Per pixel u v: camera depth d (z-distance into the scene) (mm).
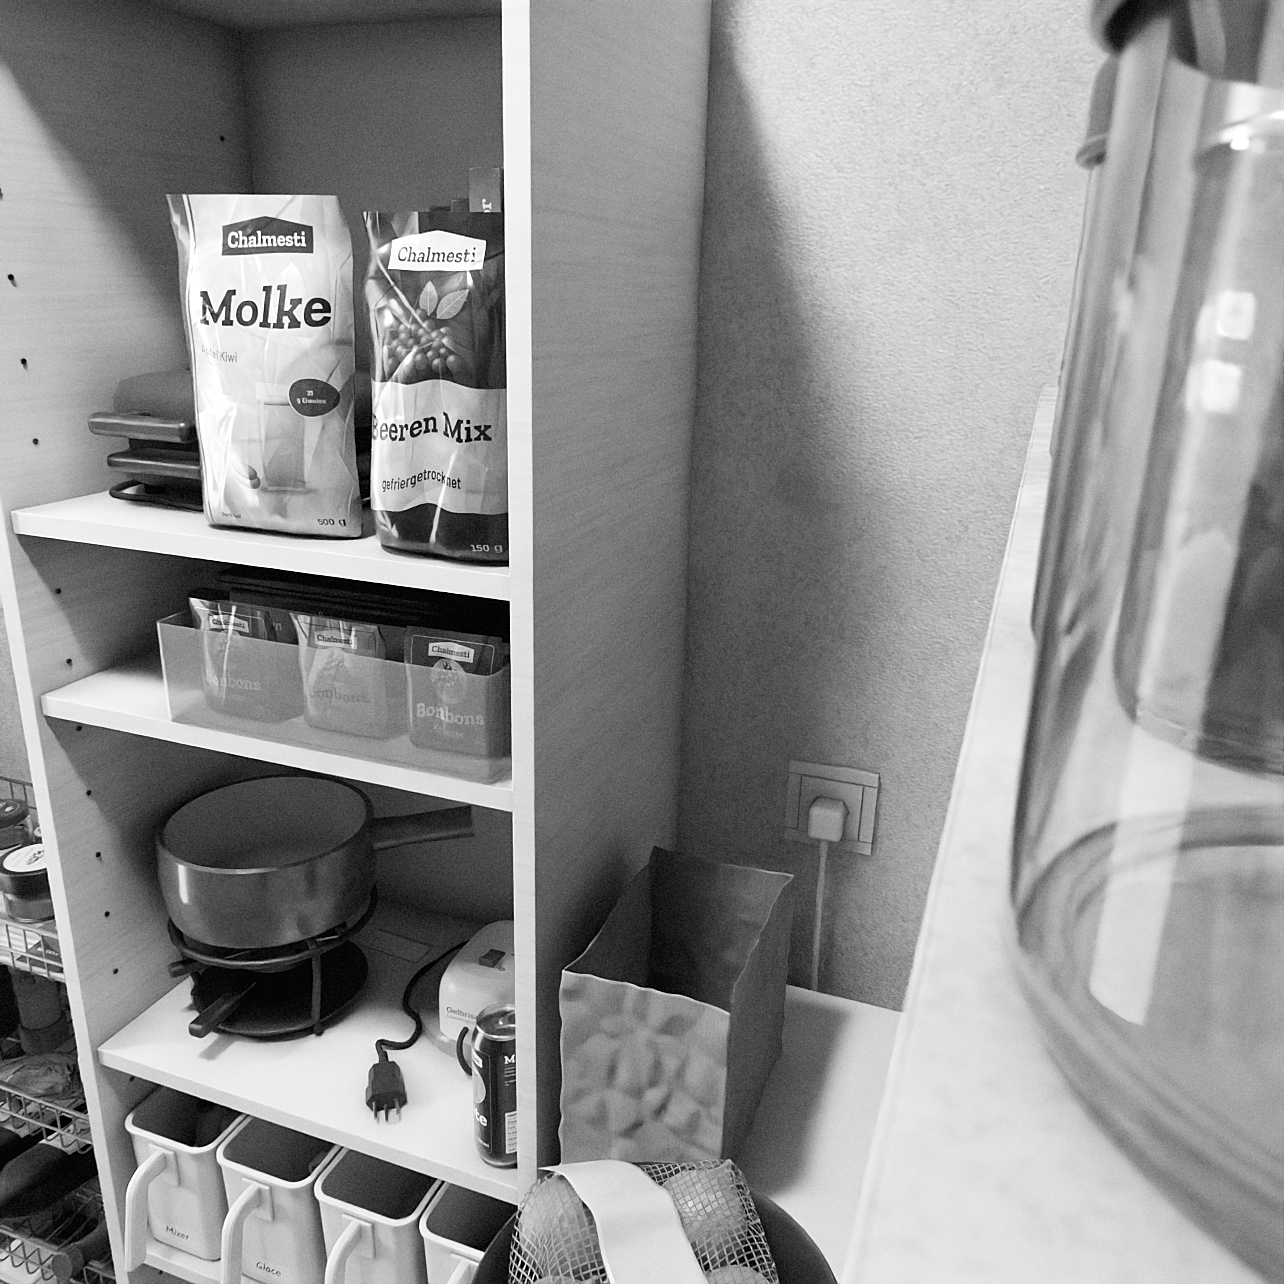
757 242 942
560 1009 800
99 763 995
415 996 1124
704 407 1001
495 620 1049
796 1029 1014
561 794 811
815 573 1009
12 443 867
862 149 891
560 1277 682
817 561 1005
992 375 906
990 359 903
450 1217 1022
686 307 931
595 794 880
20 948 1183
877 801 1054
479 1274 692
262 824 1163
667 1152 810
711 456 1012
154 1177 1047
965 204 876
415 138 1007
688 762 1115
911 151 879
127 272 951
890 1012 1041
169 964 1058
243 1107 986
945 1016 119
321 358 755
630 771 957
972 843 157
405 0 901
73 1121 1189
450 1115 967
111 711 898
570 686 799
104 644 982
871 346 933
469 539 732
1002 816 165
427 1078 1011
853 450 964
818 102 892
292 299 749
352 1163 1060
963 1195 96
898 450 950
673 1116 797
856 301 927
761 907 941
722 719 1087
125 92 924
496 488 727
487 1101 887
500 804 784
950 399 923
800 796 1071
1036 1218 94
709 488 1022
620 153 754
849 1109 918
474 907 1252
